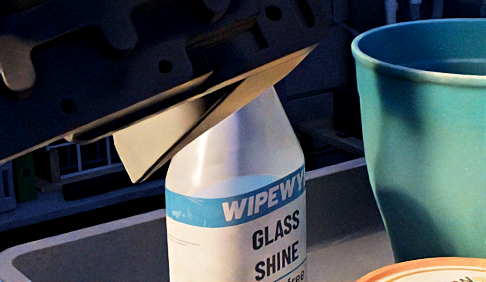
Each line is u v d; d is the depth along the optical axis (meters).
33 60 0.206
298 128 2.993
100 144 2.809
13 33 0.200
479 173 0.678
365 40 0.775
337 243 0.868
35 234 3.102
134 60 0.209
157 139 0.279
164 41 0.211
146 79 0.209
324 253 0.854
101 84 0.207
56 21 0.202
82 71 0.207
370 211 0.881
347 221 0.873
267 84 0.250
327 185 0.855
